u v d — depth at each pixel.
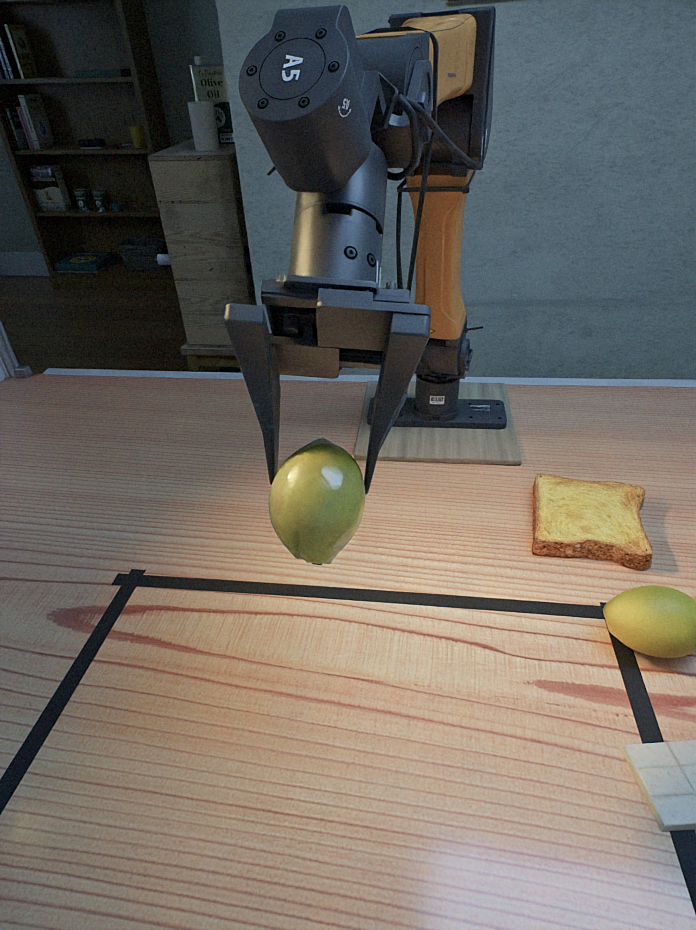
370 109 0.329
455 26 0.488
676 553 0.630
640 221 1.413
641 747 0.455
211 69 1.604
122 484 0.776
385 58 0.356
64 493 0.765
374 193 0.355
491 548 0.647
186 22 3.136
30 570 0.651
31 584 0.633
